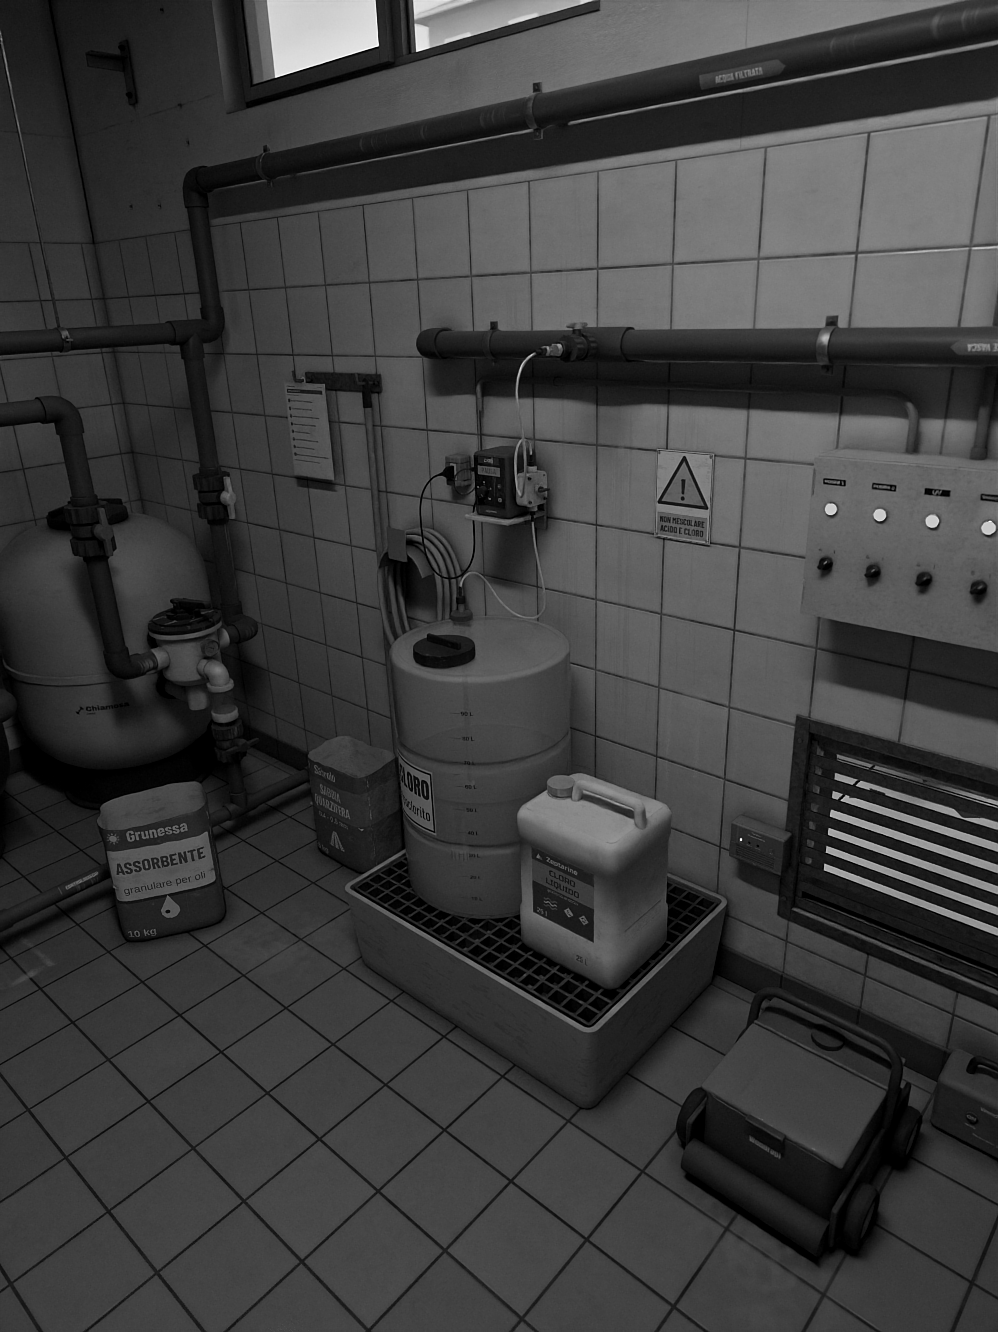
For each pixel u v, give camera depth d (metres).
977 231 1.581
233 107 2.807
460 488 2.608
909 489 1.660
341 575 3.115
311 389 2.860
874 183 1.665
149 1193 1.950
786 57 1.593
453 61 2.194
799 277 1.804
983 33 1.406
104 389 3.694
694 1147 1.909
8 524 3.537
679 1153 1.991
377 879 2.568
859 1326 1.648
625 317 2.089
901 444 1.771
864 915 2.159
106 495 3.798
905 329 1.614
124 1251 1.832
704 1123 1.970
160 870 2.659
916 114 1.593
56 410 2.571
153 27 2.907
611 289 2.091
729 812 2.318
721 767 2.292
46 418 2.562
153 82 2.992
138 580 3.137
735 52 1.659
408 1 2.343
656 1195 1.901
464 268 2.358
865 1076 1.900
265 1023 2.399
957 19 1.415
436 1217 1.874
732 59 1.656
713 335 1.846
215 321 2.989
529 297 2.249
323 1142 2.052
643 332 1.957
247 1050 2.315
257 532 3.383
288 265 2.814
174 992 2.521
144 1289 1.760
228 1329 1.685
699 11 1.782
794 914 2.274
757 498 2.006
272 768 3.718
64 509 2.688
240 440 3.275
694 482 2.093
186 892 2.709
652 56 1.870
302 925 2.772
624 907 2.035
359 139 2.313
